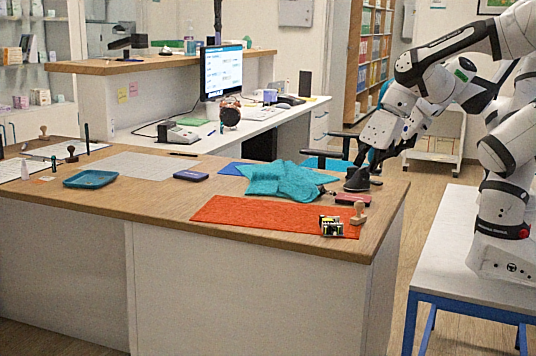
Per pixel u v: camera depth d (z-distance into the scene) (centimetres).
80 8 464.1
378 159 151.6
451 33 132.4
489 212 139.7
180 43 556.2
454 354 224.2
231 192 182.7
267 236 146.5
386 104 152.4
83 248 212.7
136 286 170.6
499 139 128.1
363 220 156.4
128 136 262.8
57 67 249.3
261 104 375.7
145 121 299.7
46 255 221.3
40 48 428.4
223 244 154.4
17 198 177.0
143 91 294.1
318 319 149.2
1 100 400.3
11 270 231.4
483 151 130.6
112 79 268.2
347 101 687.7
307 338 152.1
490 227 139.7
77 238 212.6
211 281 159.3
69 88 436.7
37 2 399.3
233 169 209.9
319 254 141.6
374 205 174.1
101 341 222.3
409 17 856.7
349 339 147.3
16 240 225.5
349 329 146.5
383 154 150.8
